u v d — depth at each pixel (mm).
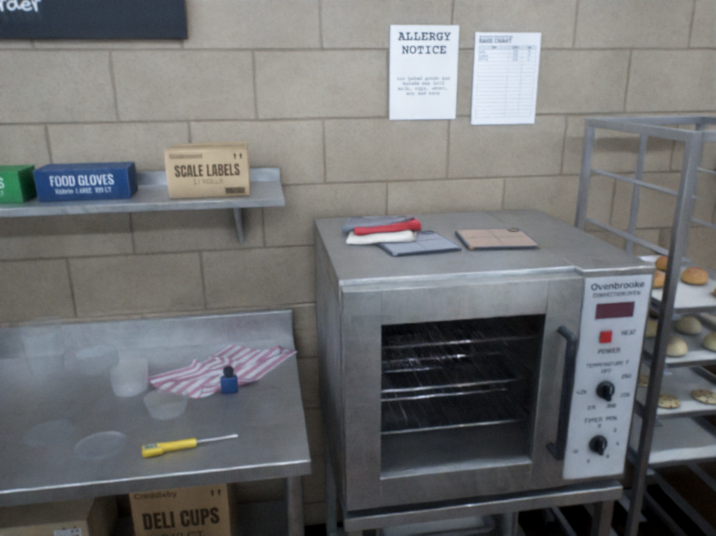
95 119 1791
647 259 2108
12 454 1452
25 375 1834
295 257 2015
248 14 1771
